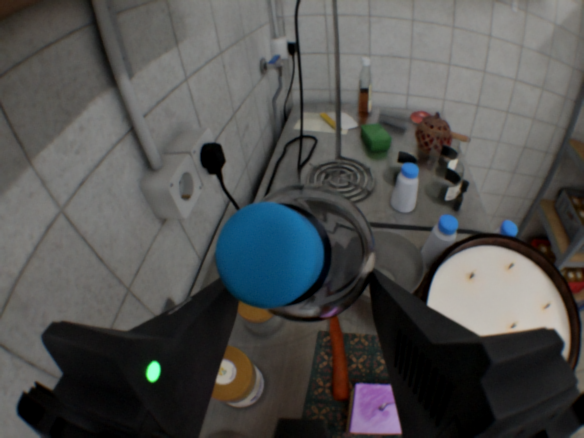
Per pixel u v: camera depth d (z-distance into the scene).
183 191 0.402
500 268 0.397
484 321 0.344
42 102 0.176
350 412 0.326
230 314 0.110
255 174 0.809
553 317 0.314
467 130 0.999
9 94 0.136
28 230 0.182
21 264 0.173
